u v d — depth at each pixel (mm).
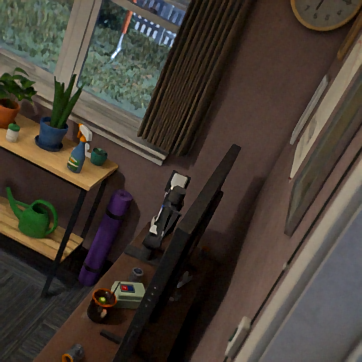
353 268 589
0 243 2882
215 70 2315
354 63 1382
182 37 2304
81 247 2972
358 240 576
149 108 2466
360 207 565
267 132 2451
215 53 2286
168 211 1847
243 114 2454
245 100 2429
